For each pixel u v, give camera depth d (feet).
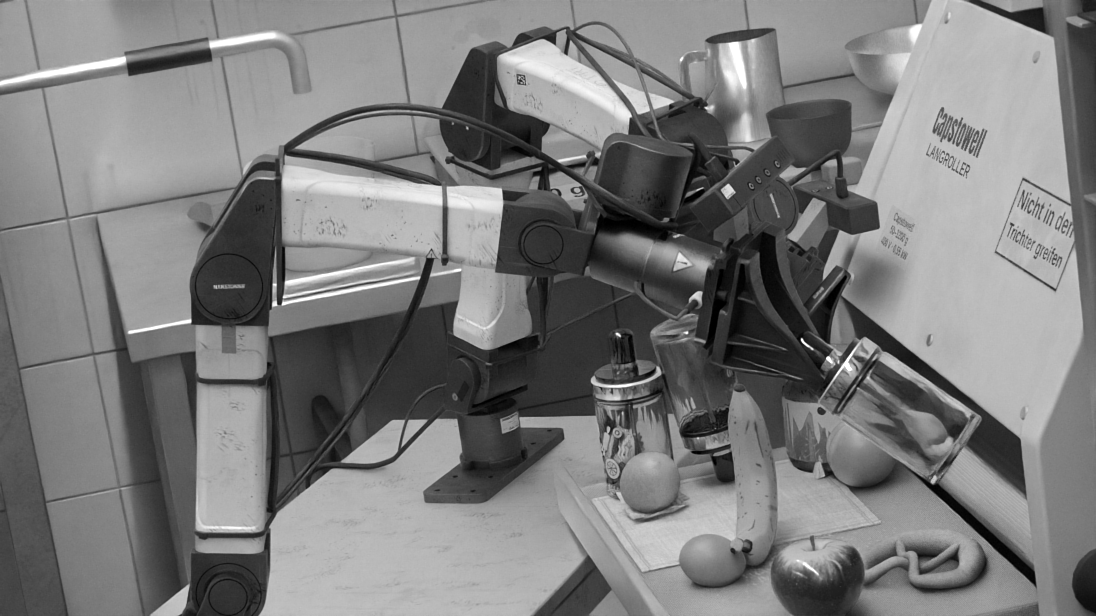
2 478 12.475
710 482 9.289
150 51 11.756
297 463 14.409
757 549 8.479
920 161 9.137
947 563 8.354
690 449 9.184
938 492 9.234
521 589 8.991
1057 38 6.849
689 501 9.091
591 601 9.216
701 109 9.098
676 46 14.284
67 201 13.908
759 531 8.523
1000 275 8.315
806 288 14.691
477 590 9.037
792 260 9.093
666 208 8.000
